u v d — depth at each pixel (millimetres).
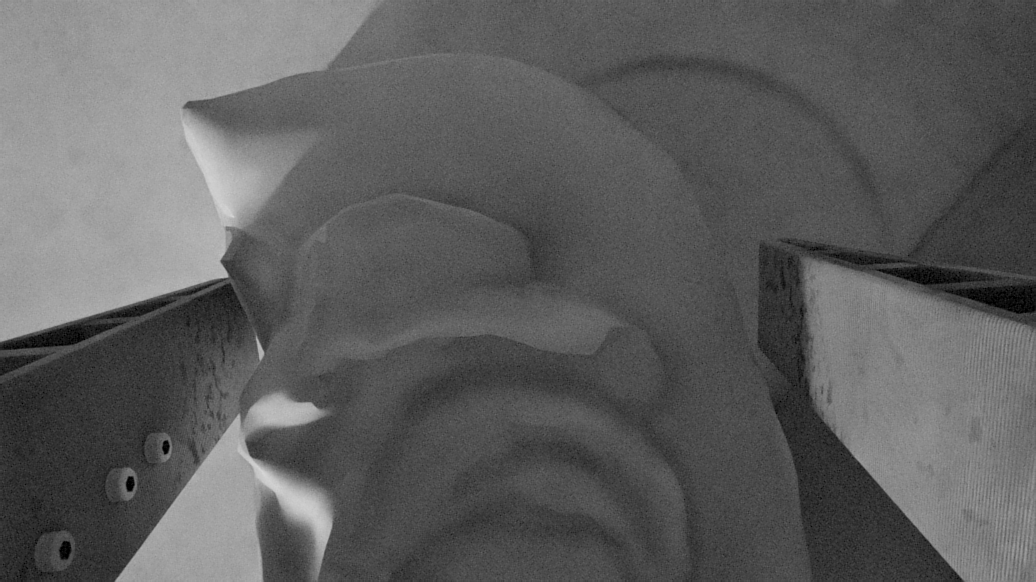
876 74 136
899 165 138
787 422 136
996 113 138
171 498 77
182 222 128
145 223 127
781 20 133
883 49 136
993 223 136
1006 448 52
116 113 125
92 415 64
